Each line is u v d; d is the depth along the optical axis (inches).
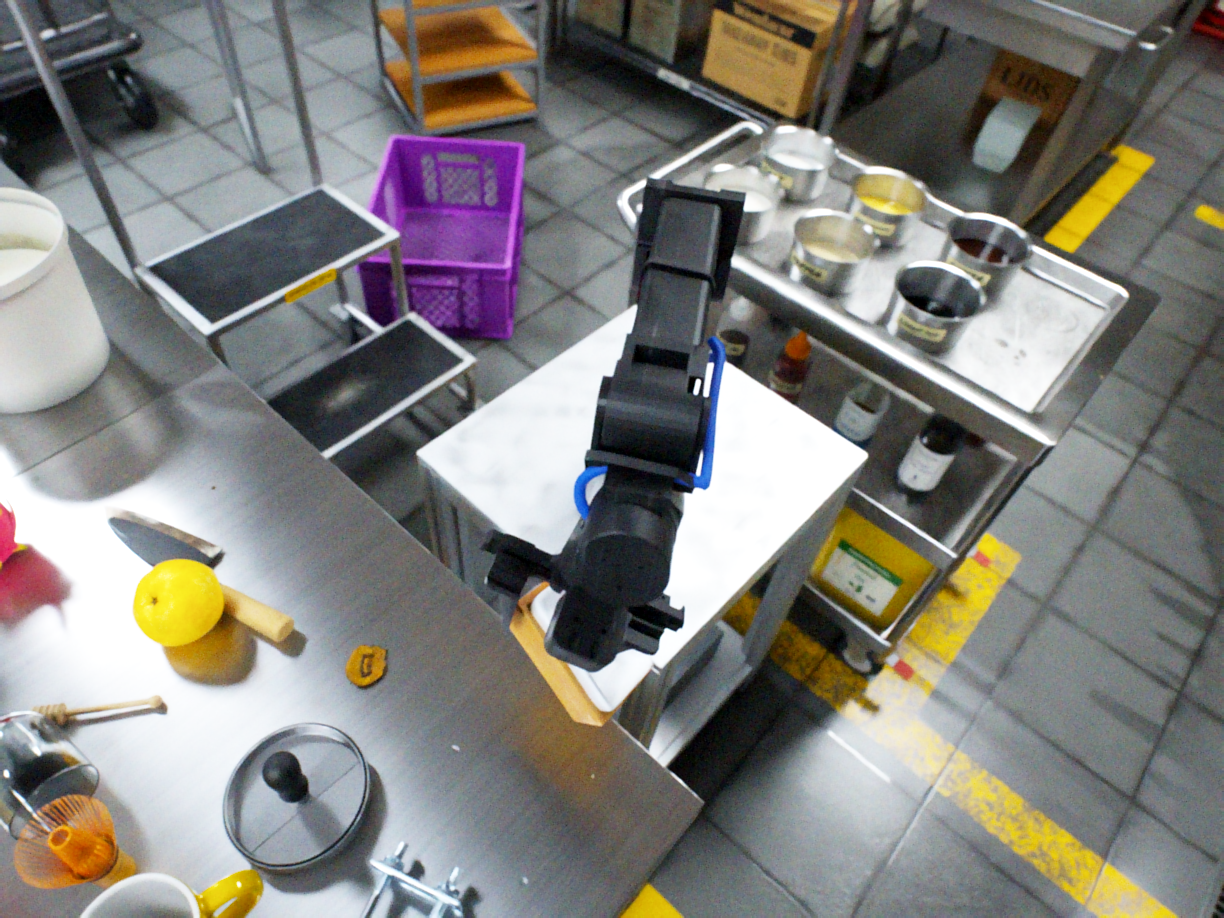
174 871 27.14
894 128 108.04
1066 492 81.27
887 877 57.65
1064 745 64.64
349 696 31.29
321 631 32.92
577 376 45.68
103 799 28.40
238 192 104.16
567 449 42.26
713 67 117.00
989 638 70.28
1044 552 76.43
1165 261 107.67
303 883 27.16
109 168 105.68
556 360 46.38
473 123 115.43
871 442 58.10
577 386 45.18
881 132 107.15
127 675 31.25
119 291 44.91
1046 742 64.70
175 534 35.10
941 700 66.37
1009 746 64.29
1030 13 80.97
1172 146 127.57
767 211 52.01
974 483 56.30
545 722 31.15
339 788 28.87
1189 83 142.29
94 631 32.29
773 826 59.32
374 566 34.97
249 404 40.31
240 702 30.87
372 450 78.95
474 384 74.51
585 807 29.28
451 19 117.10
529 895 27.37
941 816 60.55
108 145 108.99
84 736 29.71
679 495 22.42
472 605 34.09
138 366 41.45
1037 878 58.25
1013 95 111.65
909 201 55.65
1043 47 86.02
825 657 68.13
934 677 67.62
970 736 64.60
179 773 29.11
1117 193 117.68
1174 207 116.28
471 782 29.57
